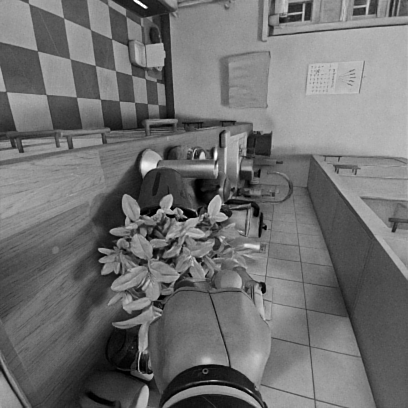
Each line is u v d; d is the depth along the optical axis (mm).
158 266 318
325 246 1179
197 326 142
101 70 1486
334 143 2013
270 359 626
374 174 1317
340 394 532
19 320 257
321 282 920
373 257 625
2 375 285
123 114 1745
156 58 1826
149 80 2032
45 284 287
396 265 503
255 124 2168
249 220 513
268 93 2043
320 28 1853
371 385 542
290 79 1952
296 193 2023
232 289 169
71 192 314
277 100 2040
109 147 377
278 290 886
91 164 344
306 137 2068
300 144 2104
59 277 306
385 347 504
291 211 1636
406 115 1777
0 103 954
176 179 418
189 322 145
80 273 341
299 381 566
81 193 331
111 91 1596
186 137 682
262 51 1944
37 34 1066
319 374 580
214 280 212
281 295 860
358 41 1715
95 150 349
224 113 2222
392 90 1752
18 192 246
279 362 616
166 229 373
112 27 1533
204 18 1991
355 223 795
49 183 281
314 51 1829
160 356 150
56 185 291
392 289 508
